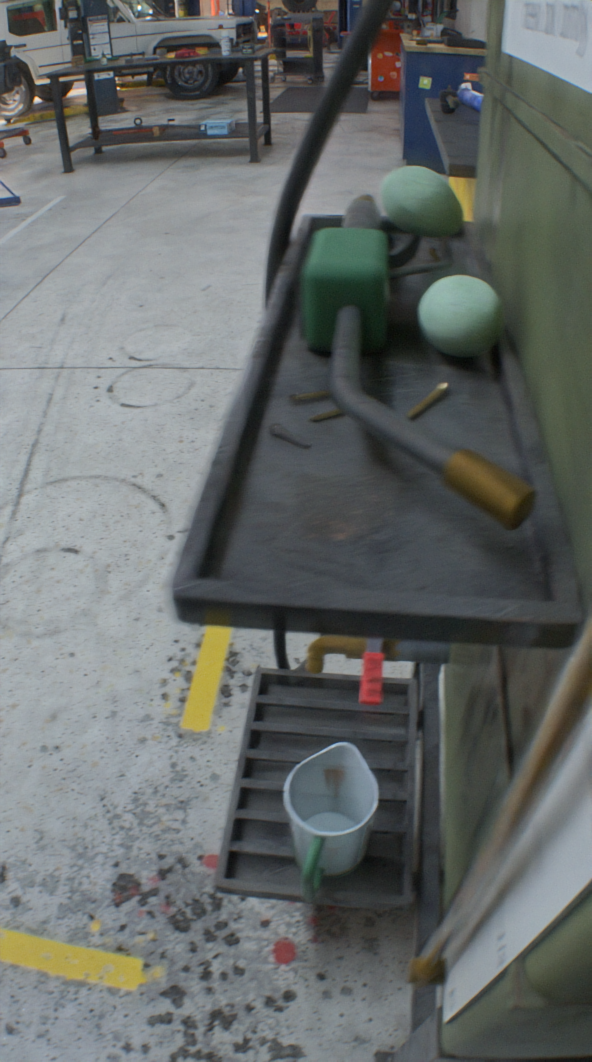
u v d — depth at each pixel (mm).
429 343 516
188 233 3717
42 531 1873
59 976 1027
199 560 327
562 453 348
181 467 2066
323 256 469
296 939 1084
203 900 1138
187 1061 929
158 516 1904
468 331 455
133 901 1135
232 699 1460
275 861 929
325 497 383
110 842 1220
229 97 8256
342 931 1092
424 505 376
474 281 459
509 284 503
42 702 1457
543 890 290
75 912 1116
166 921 1109
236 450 399
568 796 276
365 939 1079
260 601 307
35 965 1039
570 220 330
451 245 685
